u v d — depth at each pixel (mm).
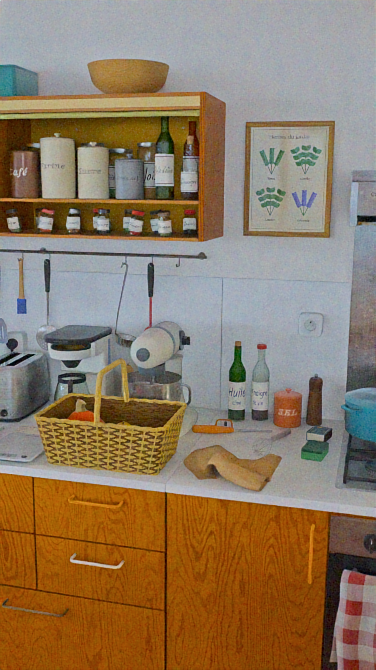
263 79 2416
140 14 2478
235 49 2420
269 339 2570
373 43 2308
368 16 2296
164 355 2310
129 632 2132
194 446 2288
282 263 2519
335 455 2221
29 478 2117
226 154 2495
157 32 2475
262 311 2557
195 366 2662
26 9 2577
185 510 2007
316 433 2329
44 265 2662
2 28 2613
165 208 2579
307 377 2562
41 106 2320
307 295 2505
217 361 2636
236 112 2459
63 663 2215
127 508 2052
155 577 2073
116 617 2133
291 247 2500
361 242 2431
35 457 2145
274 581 1979
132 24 2491
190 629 2076
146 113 2245
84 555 2120
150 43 2488
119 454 2051
